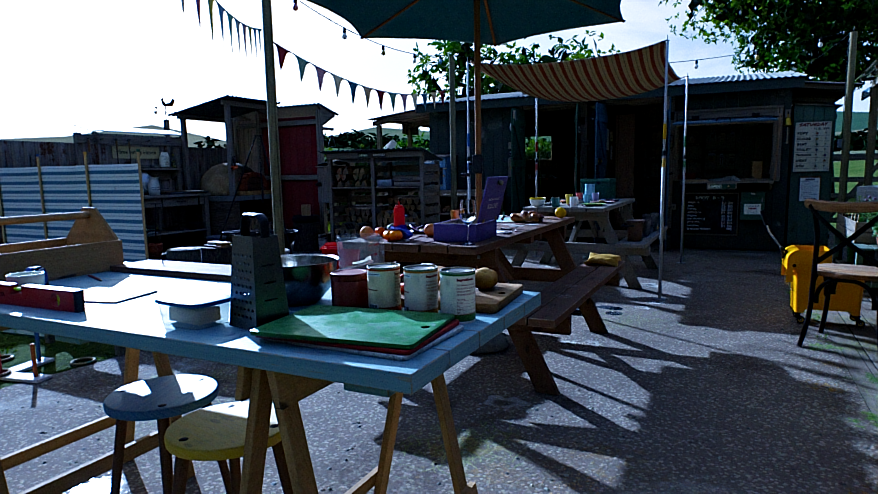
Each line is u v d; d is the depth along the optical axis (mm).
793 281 4156
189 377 1896
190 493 2042
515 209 8686
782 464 2166
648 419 2576
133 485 2102
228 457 1398
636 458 2231
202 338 1158
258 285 1195
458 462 1648
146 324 1276
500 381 3075
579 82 5381
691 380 3039
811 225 7490
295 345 1099
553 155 11197
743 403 2732
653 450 2292
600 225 5446
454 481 1636
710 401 2762
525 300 1445
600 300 4936
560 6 3717
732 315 4357
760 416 2586
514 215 3852
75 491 2068
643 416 2608
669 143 7578
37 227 6192
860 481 2040
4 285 1499
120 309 1433
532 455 2269
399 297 1327
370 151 7702
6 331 4242
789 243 7621
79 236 2137
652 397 2823
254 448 1156
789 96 7333
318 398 2887
